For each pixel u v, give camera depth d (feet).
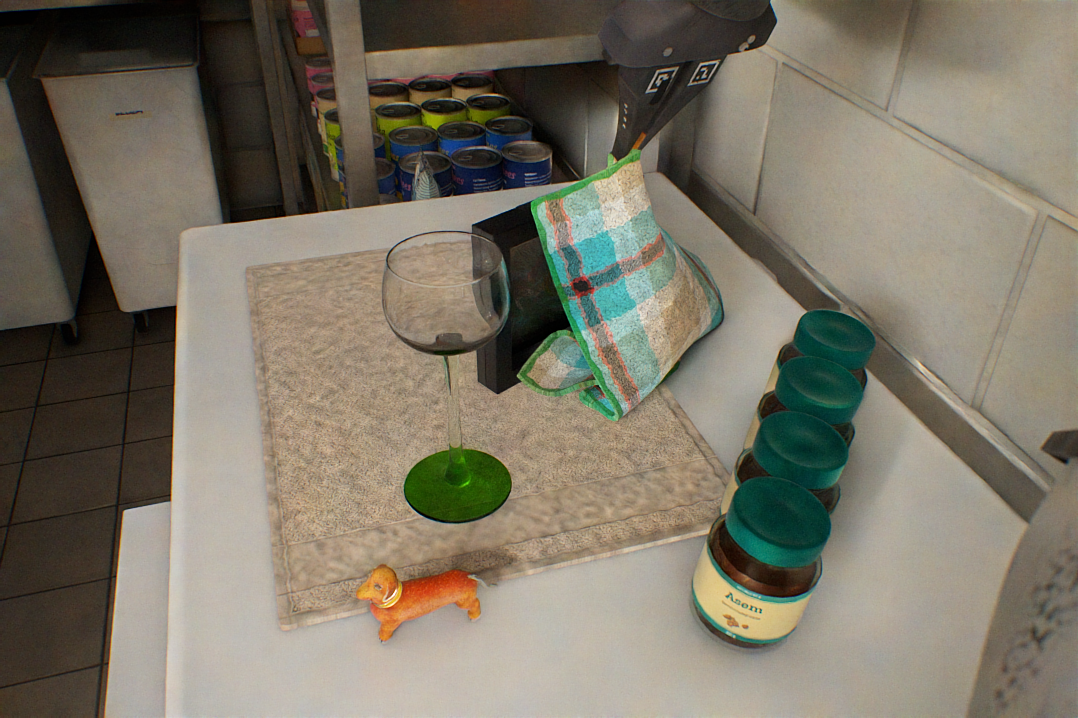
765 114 3.483
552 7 3.907
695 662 1.719
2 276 6.986
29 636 5.198
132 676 1.758
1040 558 0.349
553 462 2.163
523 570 1.885
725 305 2.784
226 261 2.991
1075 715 0.261
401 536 1.962
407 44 3.438
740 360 2.542
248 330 2.651
